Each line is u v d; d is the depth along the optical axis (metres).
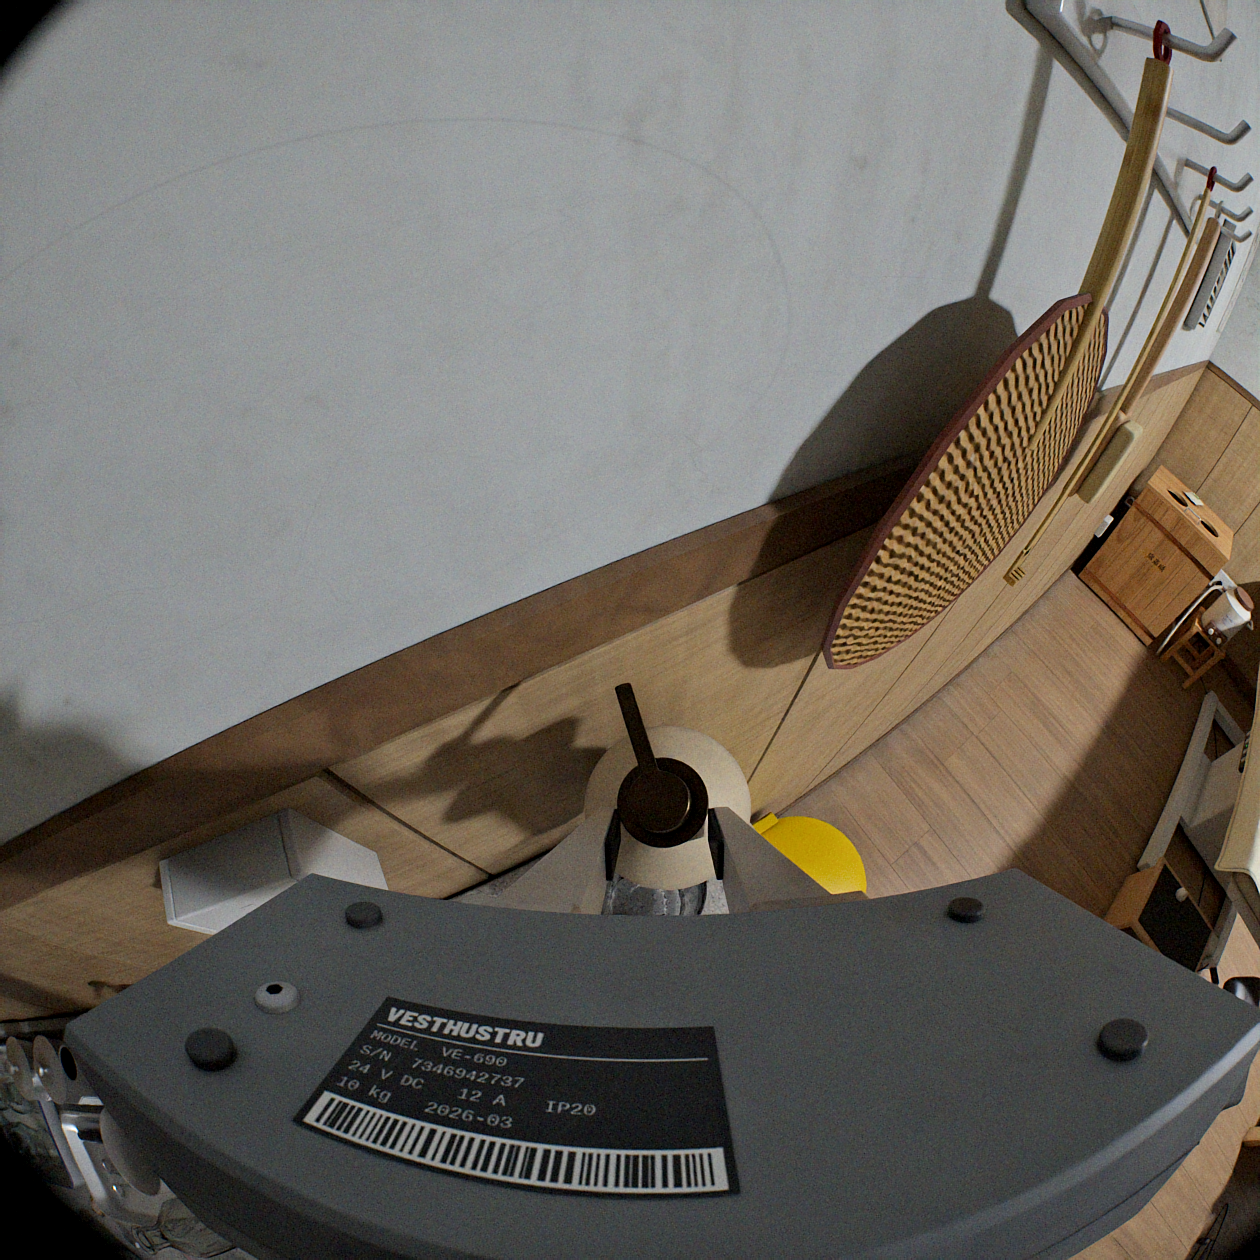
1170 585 1.512
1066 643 1.691
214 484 0.077
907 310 0.159
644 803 0.139
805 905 0.084
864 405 0.188
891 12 0.064
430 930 0.059
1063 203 0.151
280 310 0.065
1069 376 0.176
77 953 0.107
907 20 0.066
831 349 0.155
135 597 0.076
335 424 0.088
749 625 0.265
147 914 0.136
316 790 0.159
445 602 0.143
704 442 0.156
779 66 0.073
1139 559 1.625
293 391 0.078
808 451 0.190
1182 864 1.055
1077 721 1.457
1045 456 0.248
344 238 0.064
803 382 0.160
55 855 0.078
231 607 0.098
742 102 0.078
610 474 0.145
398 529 0.116
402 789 0.193
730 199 0.098
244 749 0.121
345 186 0.057
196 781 0.114
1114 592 1.788
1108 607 1.845
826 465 0.204
